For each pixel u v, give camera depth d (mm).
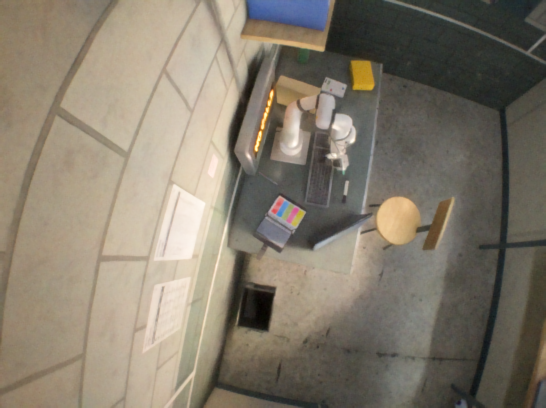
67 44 263
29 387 255
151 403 716
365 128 1619
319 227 1498
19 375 241
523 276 1767
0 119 201
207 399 1658
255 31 899
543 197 1719
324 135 1583
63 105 290
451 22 1690
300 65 1713
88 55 306
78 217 366
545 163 1740
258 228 1494
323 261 1460
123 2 332
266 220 1503
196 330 1157
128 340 563
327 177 1540
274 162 1574
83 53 296
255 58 1182
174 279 819
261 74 1100
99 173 400
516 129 2171
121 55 375
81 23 272
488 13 1472
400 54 2226
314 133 1611
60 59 261
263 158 1579
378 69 1712
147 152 539
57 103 279
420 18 1764
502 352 1718
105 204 432
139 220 560
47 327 305
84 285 395
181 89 614
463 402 1804
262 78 1096
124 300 535
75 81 299
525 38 1514
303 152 1576
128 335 562
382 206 1771
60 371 327
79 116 326
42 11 208
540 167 1797
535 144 1884
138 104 464
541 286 1542
